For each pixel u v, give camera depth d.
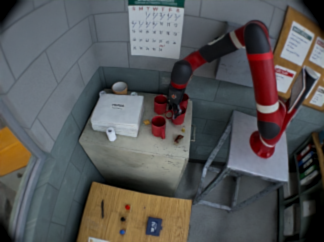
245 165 0.898
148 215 1.000
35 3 0.383
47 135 0.690
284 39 0.701
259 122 0.652
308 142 1.337
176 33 0.872
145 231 0.932
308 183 1.253
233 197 1.659
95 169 1.328
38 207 0.604
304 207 1.112
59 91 0.742
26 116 0.530
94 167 1.305
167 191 1.468
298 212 1.384
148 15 0.804
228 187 1.840
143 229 0.939
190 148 1.799
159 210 1.023
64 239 0.791
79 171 1.051
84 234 0.877
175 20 0.808
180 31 0.858
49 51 0.590
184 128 1.057
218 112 1.315
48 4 0.459
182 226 0.956
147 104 1.168
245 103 1.185
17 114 0.488
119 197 1.065
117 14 0.815
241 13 0.687
